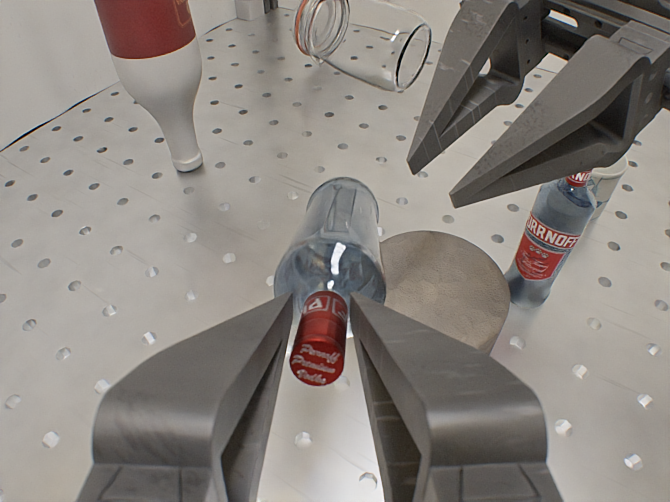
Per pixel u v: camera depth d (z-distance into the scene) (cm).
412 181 49.1
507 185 17.2
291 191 48.4
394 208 46.3
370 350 11.3
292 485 28.8
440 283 32.2
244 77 66.0
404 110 58.8
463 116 19.3
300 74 66.1
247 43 74.1
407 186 48.5
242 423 10.8
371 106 59.6
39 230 45.4
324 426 31.5
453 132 19.4
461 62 17.8
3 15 49.4
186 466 6.8
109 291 39.9
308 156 52.5
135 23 36.0
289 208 46.6
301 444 31.8
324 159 52.0
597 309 37.4
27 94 56.1
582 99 14.5
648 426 30.4
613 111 16.7
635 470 29.4
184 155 49.1
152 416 6.8
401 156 52.1
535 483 6.6
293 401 32.8
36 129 61.7
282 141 54.6
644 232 43.3
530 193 47.5
